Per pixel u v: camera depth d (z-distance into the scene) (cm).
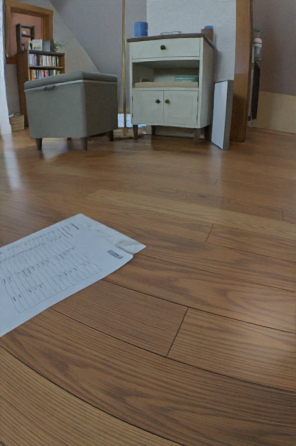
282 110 374.7
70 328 27.9
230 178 80.2
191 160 101.2
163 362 24.2
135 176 80.4
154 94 128.2
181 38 107.4
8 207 59.8
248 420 17.9
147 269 38.3
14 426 16.6
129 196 64.8
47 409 18.7
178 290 34.1
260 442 15.8
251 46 123.9
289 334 26.3
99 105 119.1
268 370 22.4
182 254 41.8
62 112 112.4
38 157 113.7
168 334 27.5
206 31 119.1
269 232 48.4
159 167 90.4
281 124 386.7
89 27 323.2
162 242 45.2
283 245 43.9
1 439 15.2
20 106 290.7
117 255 41.1
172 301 32.3
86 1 269.6
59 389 20.8
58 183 75.7
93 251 42.3
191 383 21.9
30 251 41.8
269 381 21.2
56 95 109.0
